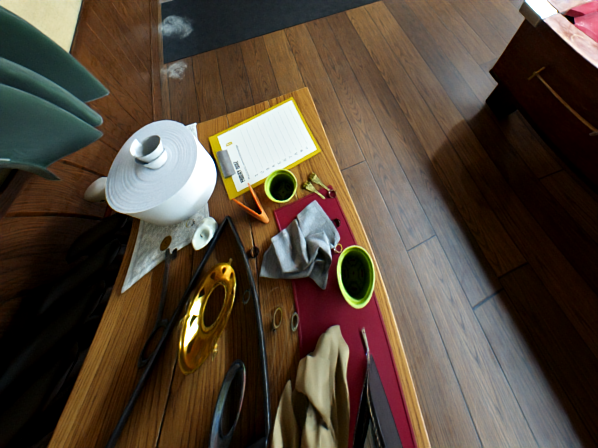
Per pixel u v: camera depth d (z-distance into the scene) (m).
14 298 0.913
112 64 1.410
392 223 1.515
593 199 1.639
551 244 1.509
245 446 0.742
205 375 0.772
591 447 1.307
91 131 0.885
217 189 0.968
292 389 0.756
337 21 2.419
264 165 1.019
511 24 2.413
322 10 2.491
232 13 2.461
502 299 1.392
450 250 1.450
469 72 2.121
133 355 0.799
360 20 2.429
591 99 1.255
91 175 1.077
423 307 1.349
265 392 0.736
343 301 0.803
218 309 0.806
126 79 1.523
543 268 1.462
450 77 2.095
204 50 2.221
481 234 1.494
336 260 0.847
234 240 0.877
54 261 0.974
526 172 1.678
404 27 2.386
